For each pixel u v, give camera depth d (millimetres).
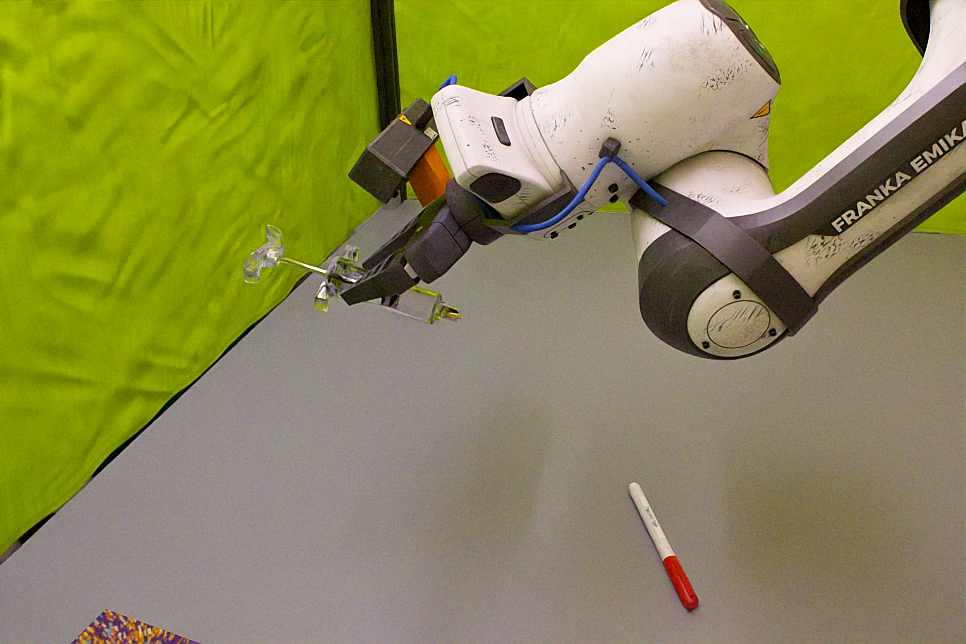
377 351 881
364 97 1217
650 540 606
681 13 422
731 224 404
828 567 578
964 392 791
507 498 652
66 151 620
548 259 1118
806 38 1109
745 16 1112
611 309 971
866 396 786
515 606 549
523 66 1219
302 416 765
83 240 649
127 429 731
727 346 431
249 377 833
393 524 625
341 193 1162
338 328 933
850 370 832
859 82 1118
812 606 546
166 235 756
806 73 1131
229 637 527
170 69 740
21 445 605
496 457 703
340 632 530
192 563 589
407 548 601
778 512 633
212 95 813
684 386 807
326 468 691
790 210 396
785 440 721
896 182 381
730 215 418
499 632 529
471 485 668
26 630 534
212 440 731
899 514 629
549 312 965
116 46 663
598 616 540
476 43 1220
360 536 613
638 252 477
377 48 1226
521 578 572
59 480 645
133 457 709
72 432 656
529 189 455
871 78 1112
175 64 748
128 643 523
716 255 404
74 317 652
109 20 652
